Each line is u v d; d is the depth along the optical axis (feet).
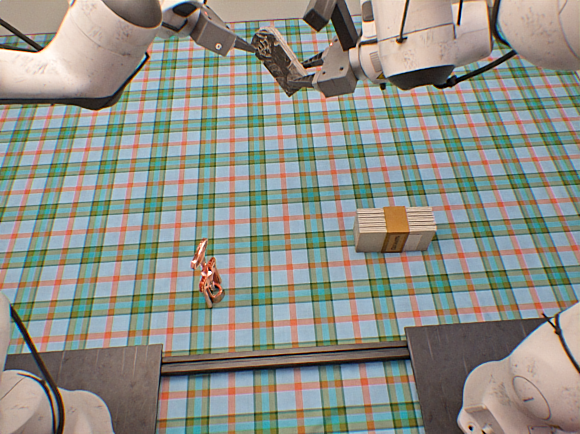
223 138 3.904
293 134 3.910
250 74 4.320
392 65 1.944
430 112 4.009
